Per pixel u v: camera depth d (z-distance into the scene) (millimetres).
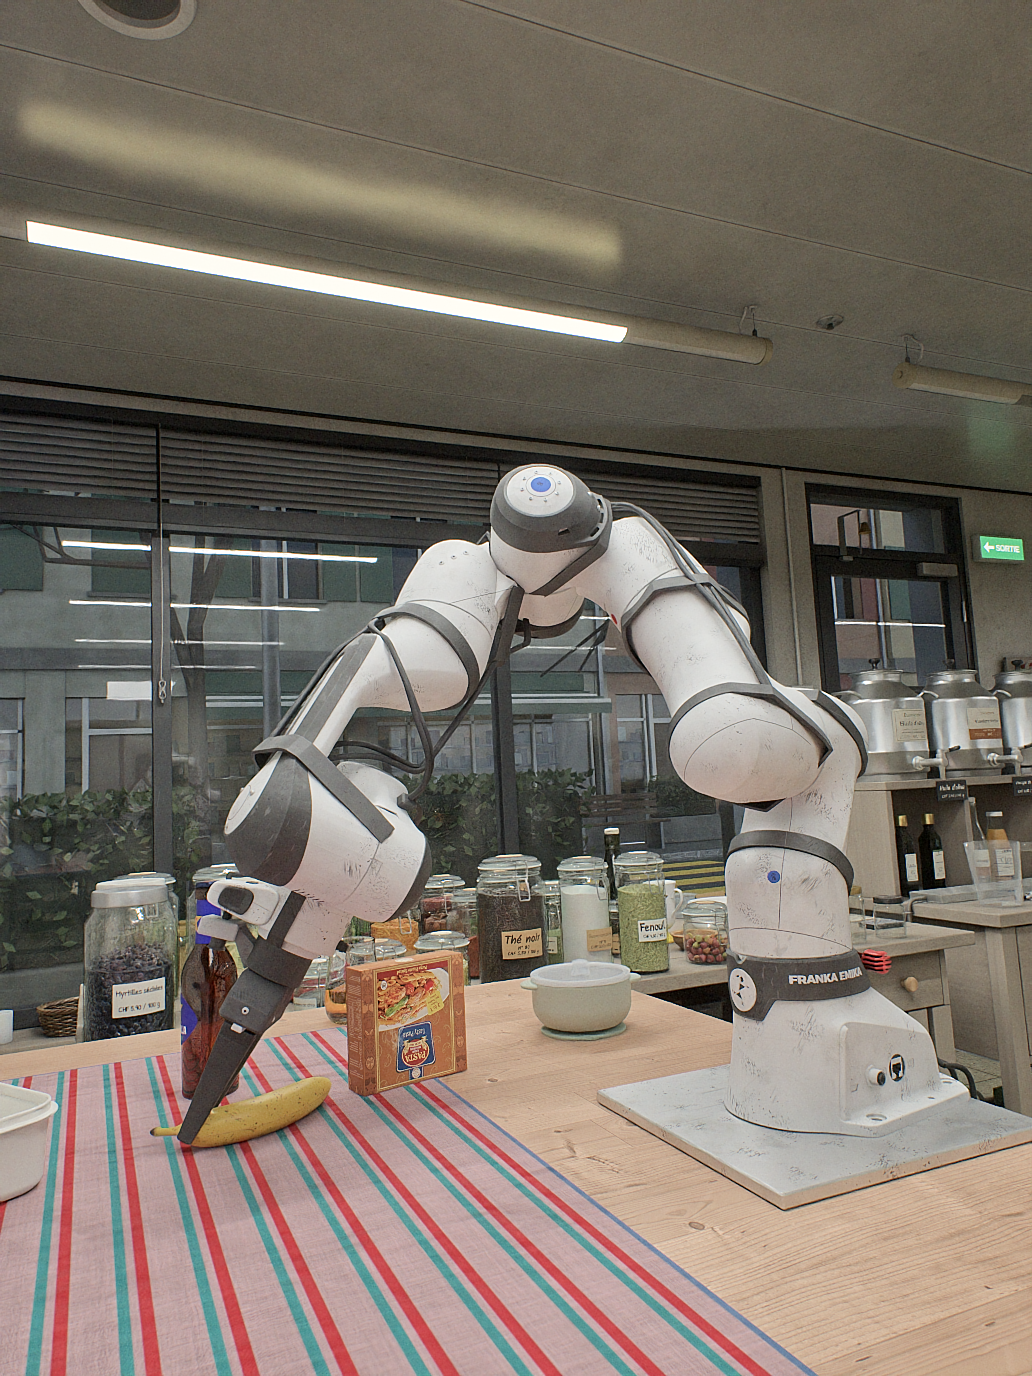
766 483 4443
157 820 3261
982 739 2736
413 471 3763
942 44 1924
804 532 4501
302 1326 580
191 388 3311
